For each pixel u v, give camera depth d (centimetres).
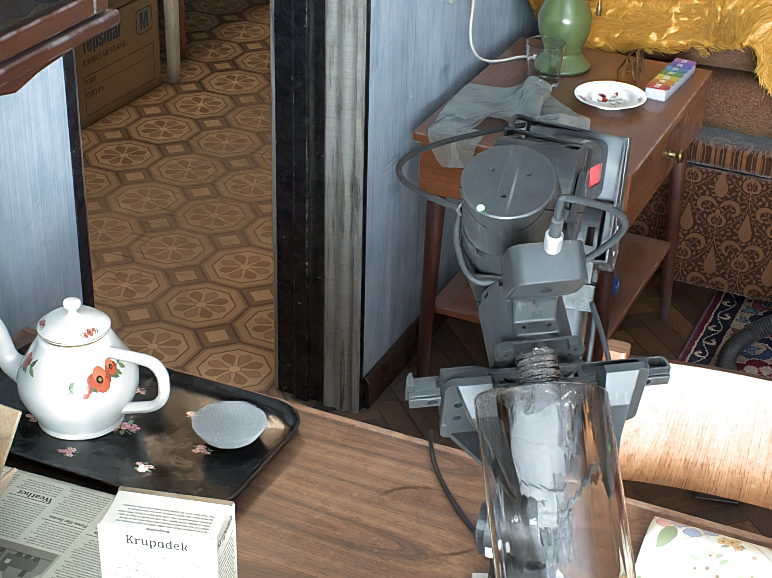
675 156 291.0
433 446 164.0
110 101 430.9
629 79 305.6
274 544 148.7
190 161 405.7
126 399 161.8
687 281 342.5
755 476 163.7
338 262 287.4
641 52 311.1
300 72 271.9
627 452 166.9
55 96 184.2
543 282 90.8
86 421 159.9
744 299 346.1
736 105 322.1
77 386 158.2
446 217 325.2
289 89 276.0
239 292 344.3
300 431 165.8
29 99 179.5
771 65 310.0
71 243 194.7
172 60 450.3
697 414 164.0
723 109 323.9
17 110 177.9
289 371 305.9
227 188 391.7
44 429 163.6
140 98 443.2
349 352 296.6
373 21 266.3
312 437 164.8
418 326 321.2
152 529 126.5
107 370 159.7
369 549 148.4
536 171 96.8
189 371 314.8
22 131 179.7
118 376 160.5
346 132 273.8
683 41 321.4
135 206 381.3
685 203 334.3
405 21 279.6
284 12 269.2
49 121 184.2
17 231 183.4
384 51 273.8
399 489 157.0
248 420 163.5
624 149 127.0
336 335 295.9
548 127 129.2
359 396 301.5
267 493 155.9
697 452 165.1
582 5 301.6
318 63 270.9
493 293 99.4
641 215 340.2
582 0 301.7
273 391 309.0
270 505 154.2
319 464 160.5
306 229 286.8
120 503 129.5
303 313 296.1
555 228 89.4
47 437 163.1
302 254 289.8
